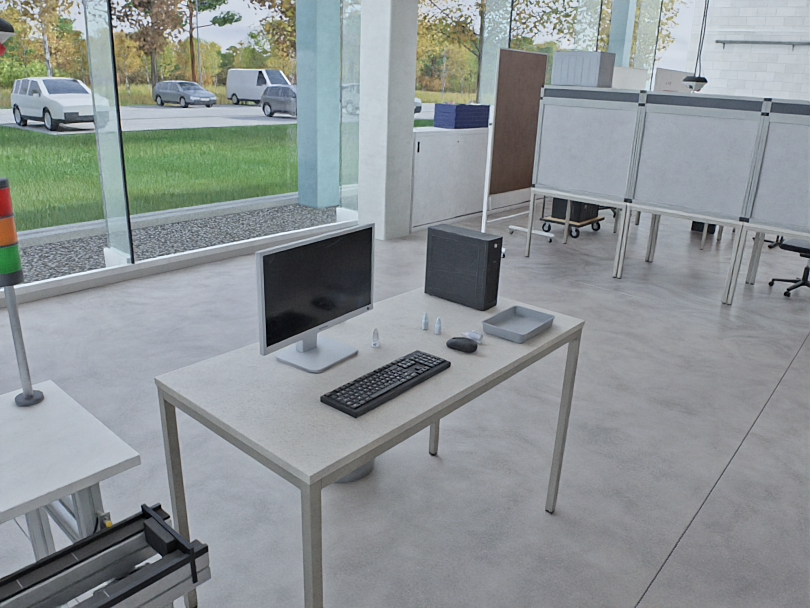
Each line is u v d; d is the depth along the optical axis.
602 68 5.837
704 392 3.838
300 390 1.788
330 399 1.707
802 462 3.116
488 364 2.002
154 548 1.195
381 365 1.966
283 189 10.439
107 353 4.050
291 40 49.892
